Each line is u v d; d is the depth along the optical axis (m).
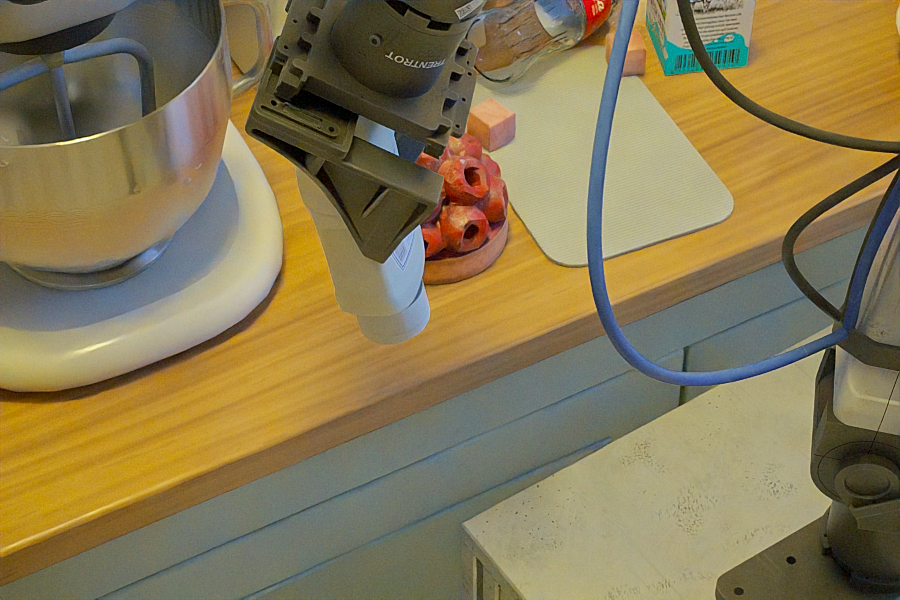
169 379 1.132
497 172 1.201
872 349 0.970
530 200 1.234
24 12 0.964
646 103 1.302
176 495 1.085
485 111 1.262
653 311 1.201
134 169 1.025
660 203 1.231
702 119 1.294
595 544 1.141
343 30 0.901
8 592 1.146
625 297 1.178
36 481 1.079
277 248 1.174
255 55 1.295
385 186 0.910
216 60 1.046
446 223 1.162
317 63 0.900
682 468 1.181
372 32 0.884
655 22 1.333
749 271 1.225
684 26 0.816
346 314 1.168
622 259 1.199
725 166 1.260
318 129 0.899
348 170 0.931
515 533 1.147
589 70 1.327
